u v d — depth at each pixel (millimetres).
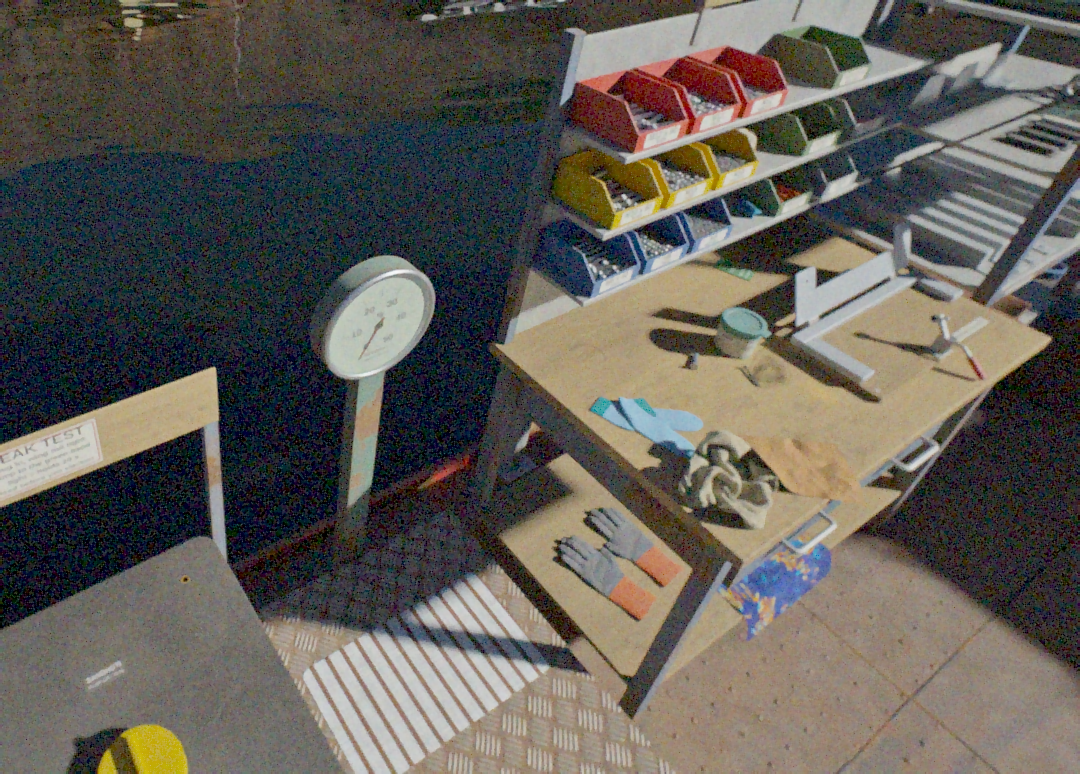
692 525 1449
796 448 1589
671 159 1724
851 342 1857
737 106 1542
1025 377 2893
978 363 1772
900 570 2290
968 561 2323
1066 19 1823
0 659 1350
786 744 1882
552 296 1888
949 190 2415
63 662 1348
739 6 1670
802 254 2213
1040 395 2864
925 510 2474
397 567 1947
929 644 2104
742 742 1883
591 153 1649
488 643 1782
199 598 1455
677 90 1503
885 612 2177
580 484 2273
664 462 1555
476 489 2139
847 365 1755
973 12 1915
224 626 1409
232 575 1497
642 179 1602
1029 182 2501
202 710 1285
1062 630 2153
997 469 2625
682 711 1939
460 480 2544
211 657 1361
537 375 1766
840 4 1895
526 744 1603
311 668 1727
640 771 1565
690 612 1541
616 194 1618
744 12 1692
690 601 1533
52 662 1347
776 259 2189
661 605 1952
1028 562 2328
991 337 1912
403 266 1475
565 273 1677
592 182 1539
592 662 2039
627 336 1888
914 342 1862
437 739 1606
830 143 1871
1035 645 2114
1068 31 1778
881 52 1960
